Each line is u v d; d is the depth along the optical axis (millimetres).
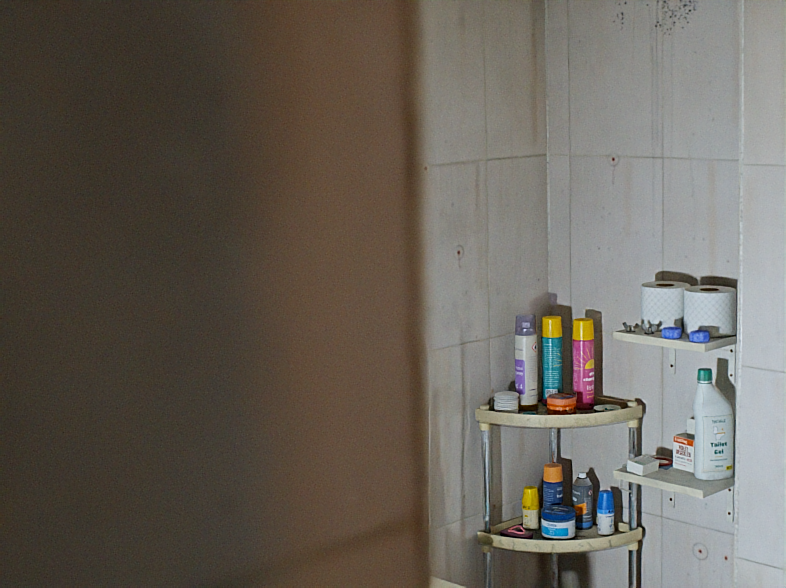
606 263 3276
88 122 478
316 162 551
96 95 479
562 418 3149
